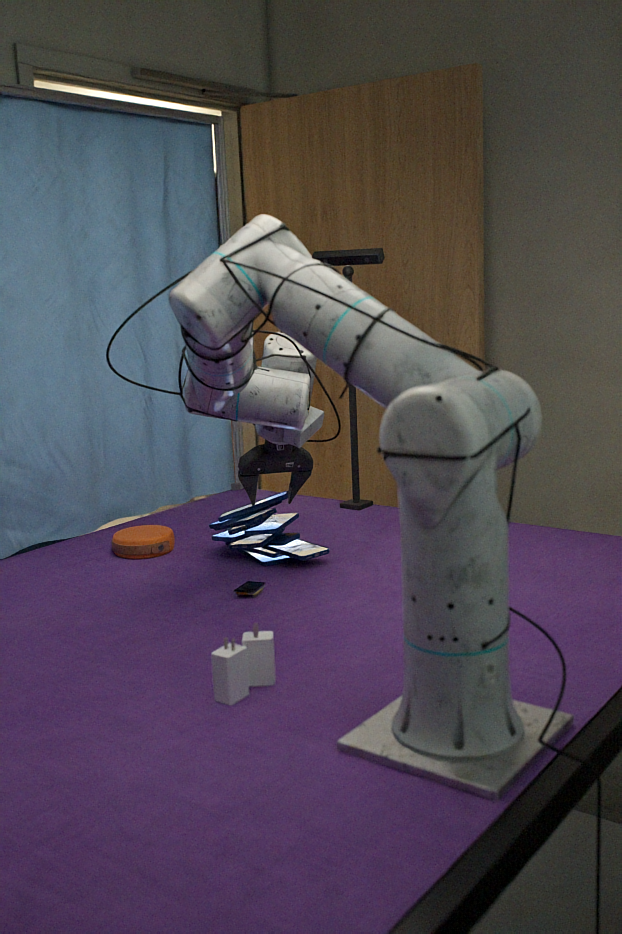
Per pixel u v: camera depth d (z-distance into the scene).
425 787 1.051
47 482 2.111
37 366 2.059
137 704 1.289
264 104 3.262
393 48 3.128
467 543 1.048
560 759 1.104
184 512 2.343
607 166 2.793
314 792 1.051
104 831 0.994
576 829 2.078
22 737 1.210
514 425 1.073
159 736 1.196
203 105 3.245
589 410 2.964
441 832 0.966
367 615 1.585
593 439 2.974
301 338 1.208
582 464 3.010
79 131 2.104
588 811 2.563
